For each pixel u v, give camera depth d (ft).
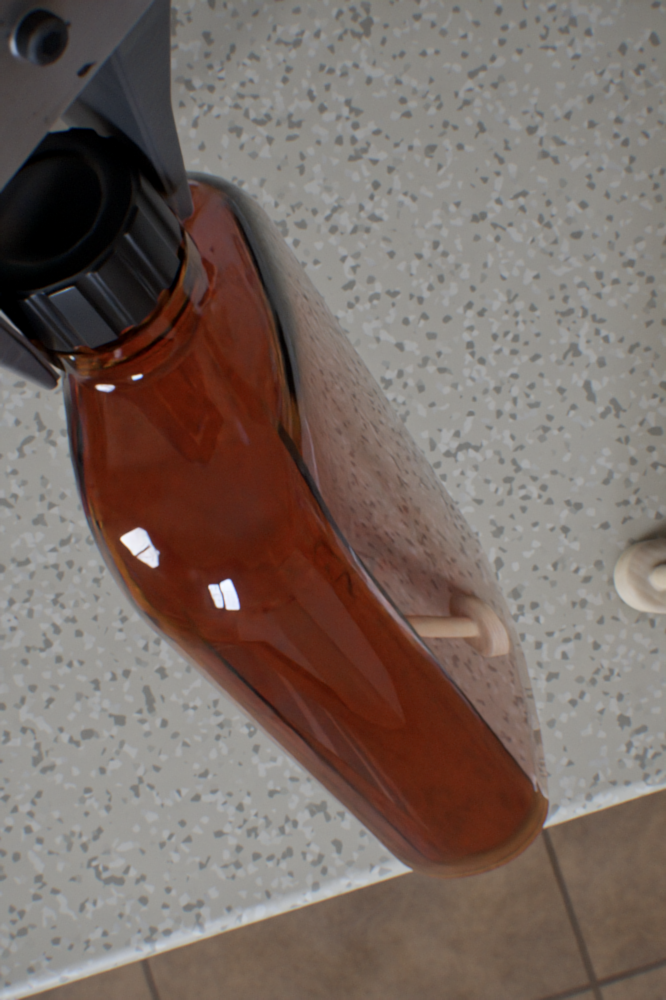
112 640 1.951
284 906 1.947
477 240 1.965
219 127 1.968
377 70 1.970
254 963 4.918
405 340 1.961
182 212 1.123
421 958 4.916
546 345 1.961
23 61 0.614
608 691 1.950
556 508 1.956
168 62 0.988
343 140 1.968
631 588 1.870
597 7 1.973
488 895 4.924
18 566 1.954
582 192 1.966
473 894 4.924
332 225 1.965
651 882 4.923
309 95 1.970
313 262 1.964
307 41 1.971
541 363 1.961
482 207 1.966
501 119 1.969
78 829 1.945
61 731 1.948
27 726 1.949
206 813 1.946
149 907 1.943
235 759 1.947
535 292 1.963
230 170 1.967
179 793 1.946
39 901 1.943
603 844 4.926
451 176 1.967
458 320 1.962
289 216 1.965
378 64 1.971
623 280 1.963
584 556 1.954
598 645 1.951
